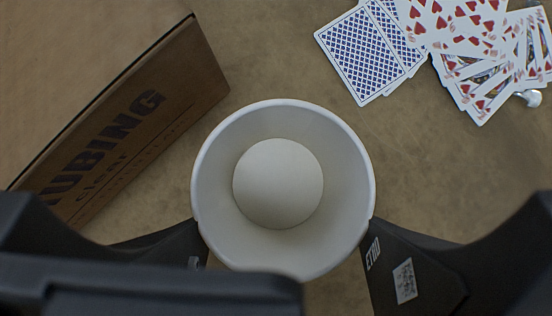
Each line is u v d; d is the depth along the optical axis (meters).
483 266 0.061
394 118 0.222
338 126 0.142
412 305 0.094
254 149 0.210
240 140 0.177
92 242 0.064
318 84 0.221
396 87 0.220
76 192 0.149
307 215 0.210
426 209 0.220
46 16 0.100
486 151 0.224
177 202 0.214
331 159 0.183
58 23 0.100
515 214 0.052
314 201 0.210
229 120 0.139
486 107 0.222
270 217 0.209
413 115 0.223
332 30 0.215
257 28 0.221
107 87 0.101
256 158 0.210
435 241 0.097
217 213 0.163
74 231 0.058
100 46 0.100
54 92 0.099
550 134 0.227
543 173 0.225
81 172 0.135
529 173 0.223
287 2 0.223
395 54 0.217
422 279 0.087
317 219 0.196
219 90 0.193
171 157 0.215
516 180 0.224
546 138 0.226
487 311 0.059
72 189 0.142
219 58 0.219
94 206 0.190
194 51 0.125
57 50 0.100
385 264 0.118
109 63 0.100
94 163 0.139
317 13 0.223
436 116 0.223
